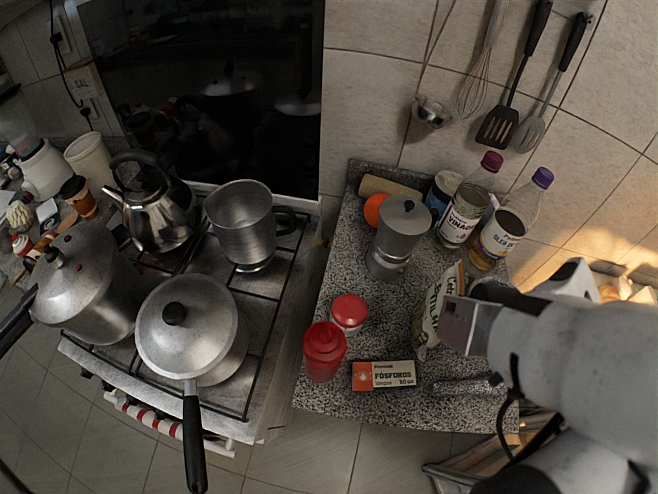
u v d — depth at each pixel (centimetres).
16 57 45.9
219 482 91.4
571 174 51.5
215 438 71.4
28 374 101.7
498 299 24.6
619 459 7.7
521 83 40.6
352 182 69.8
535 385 14.1
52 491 67.7
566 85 36.9
